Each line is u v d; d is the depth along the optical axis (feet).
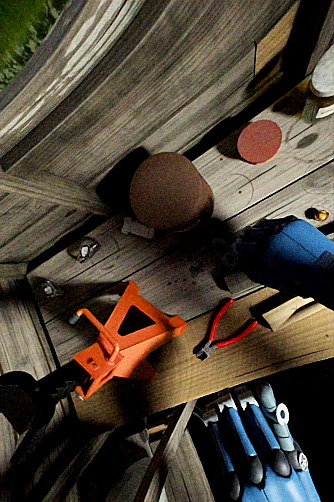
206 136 2.320
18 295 3.002
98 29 1.102
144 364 2.183
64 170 1.868
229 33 1.521
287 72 2.074
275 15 1.631
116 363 1.762
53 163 1.741
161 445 2.357
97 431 2.629
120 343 1.909
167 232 2.352
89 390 1.582
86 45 1.125
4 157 1.432
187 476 2.634
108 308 2.589
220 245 1.573
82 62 1.169
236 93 1.996
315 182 1.923
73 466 2.529
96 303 2.642
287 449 1.445
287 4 1.627
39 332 2.970
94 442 2.773
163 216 1.780
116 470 3.076
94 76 1.216
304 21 1.778
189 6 1.124
